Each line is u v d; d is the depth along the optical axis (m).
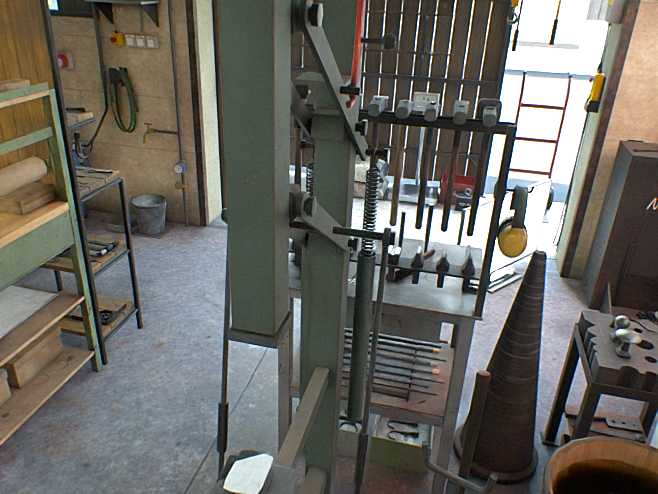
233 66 0.773
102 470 2.212
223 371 1.362
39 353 2.515
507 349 2.081
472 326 1.787
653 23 3.056
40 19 2.102
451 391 1.913
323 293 1.554
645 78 3.176
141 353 2.888
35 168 2.185
